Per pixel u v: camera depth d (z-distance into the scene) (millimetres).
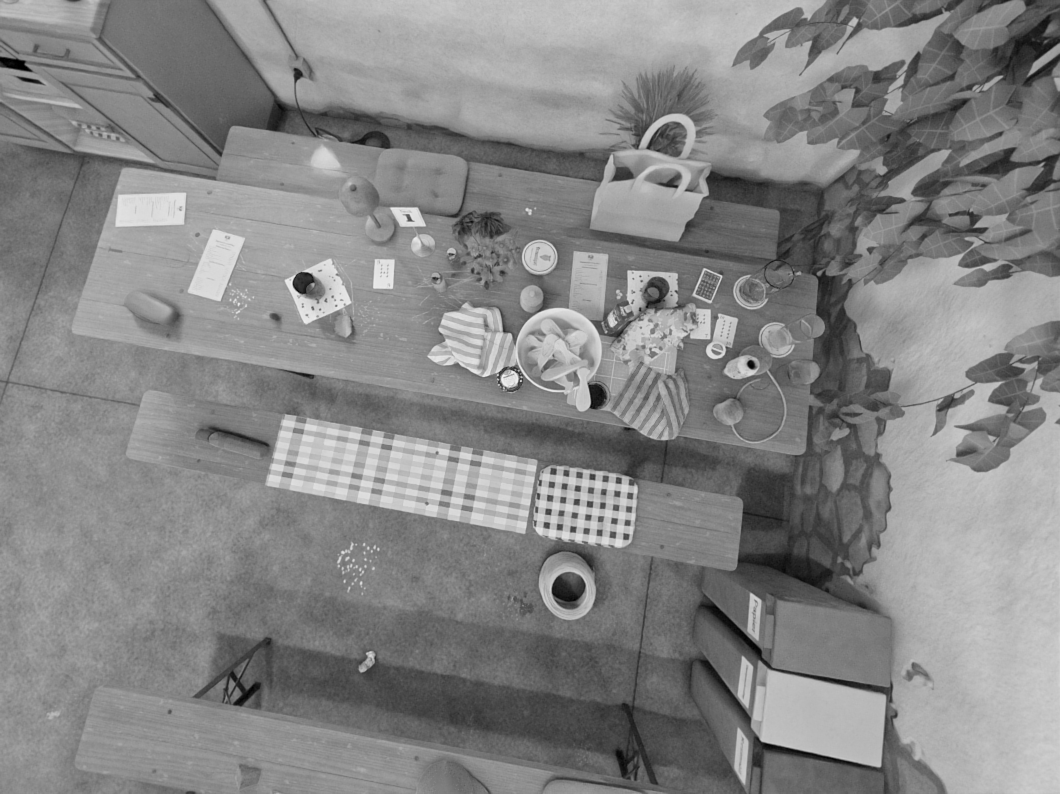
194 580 1852
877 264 899
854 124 906
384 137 2132
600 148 2046
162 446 1456
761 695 1264
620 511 1398
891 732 1268
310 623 1828
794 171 1973
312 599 1841
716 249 1552
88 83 1496
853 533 1529
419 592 1845
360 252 1246
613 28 1456
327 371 1197
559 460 1922
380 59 1755
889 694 1295
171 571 1857
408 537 1876
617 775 1748
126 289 1231
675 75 1591
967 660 1100
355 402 1958
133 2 1365
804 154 1862
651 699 1787
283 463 1447
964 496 1176
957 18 768
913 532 1306
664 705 1784
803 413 1181
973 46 606
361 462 1447
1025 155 586
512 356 1200
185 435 1461
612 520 1398
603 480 1415
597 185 1587
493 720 1776
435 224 1258
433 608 1836
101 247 1248
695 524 1420
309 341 1209
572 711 1781
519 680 1797
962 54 752
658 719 1776
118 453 1927
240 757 1325
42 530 1881
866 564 1453
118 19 1331
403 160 1577
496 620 1829
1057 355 683
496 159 2124
